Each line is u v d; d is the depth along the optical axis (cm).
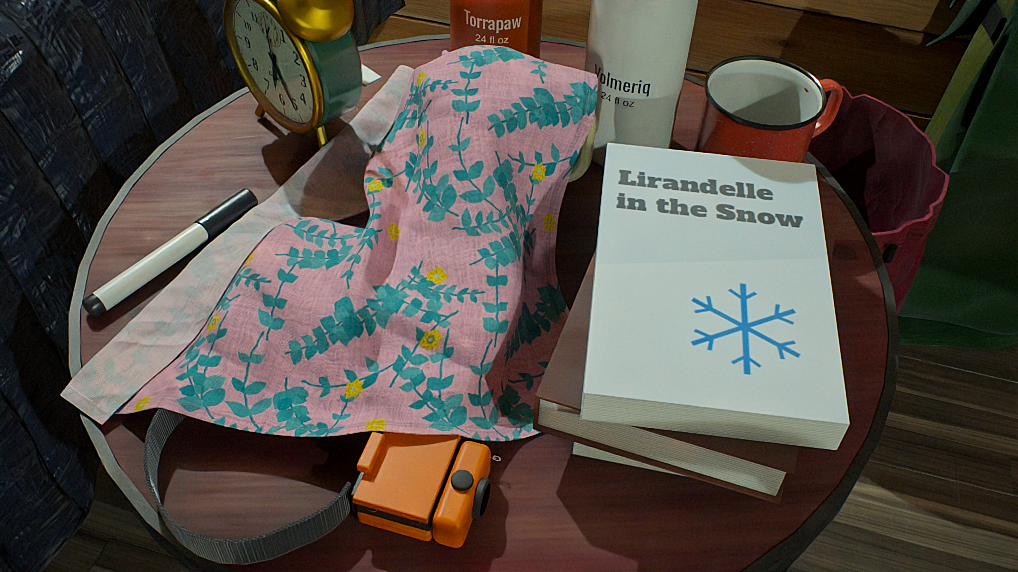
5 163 71.9
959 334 136.8
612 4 64.2
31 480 80.1
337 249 61.0
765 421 49.4
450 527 50.7
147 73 85.9
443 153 61.0
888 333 63.8
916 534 116.1
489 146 60.8
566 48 85.3
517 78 63.2
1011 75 109.4
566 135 63.8
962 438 125.8
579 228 69.7
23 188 73.7
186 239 65.9
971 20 133.8
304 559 51.7
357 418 55.0
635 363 50.9
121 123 83.8
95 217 81.8
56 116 76.4
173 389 56.0
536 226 65.0
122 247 67.2
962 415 128.4
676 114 72.7
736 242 57.4
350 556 51.9
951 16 137.7
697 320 53.1
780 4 143.9
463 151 60.6
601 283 54.8
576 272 66.8
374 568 51.5
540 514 54.0
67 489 85.0
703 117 70.0
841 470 56.5
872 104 120.0
